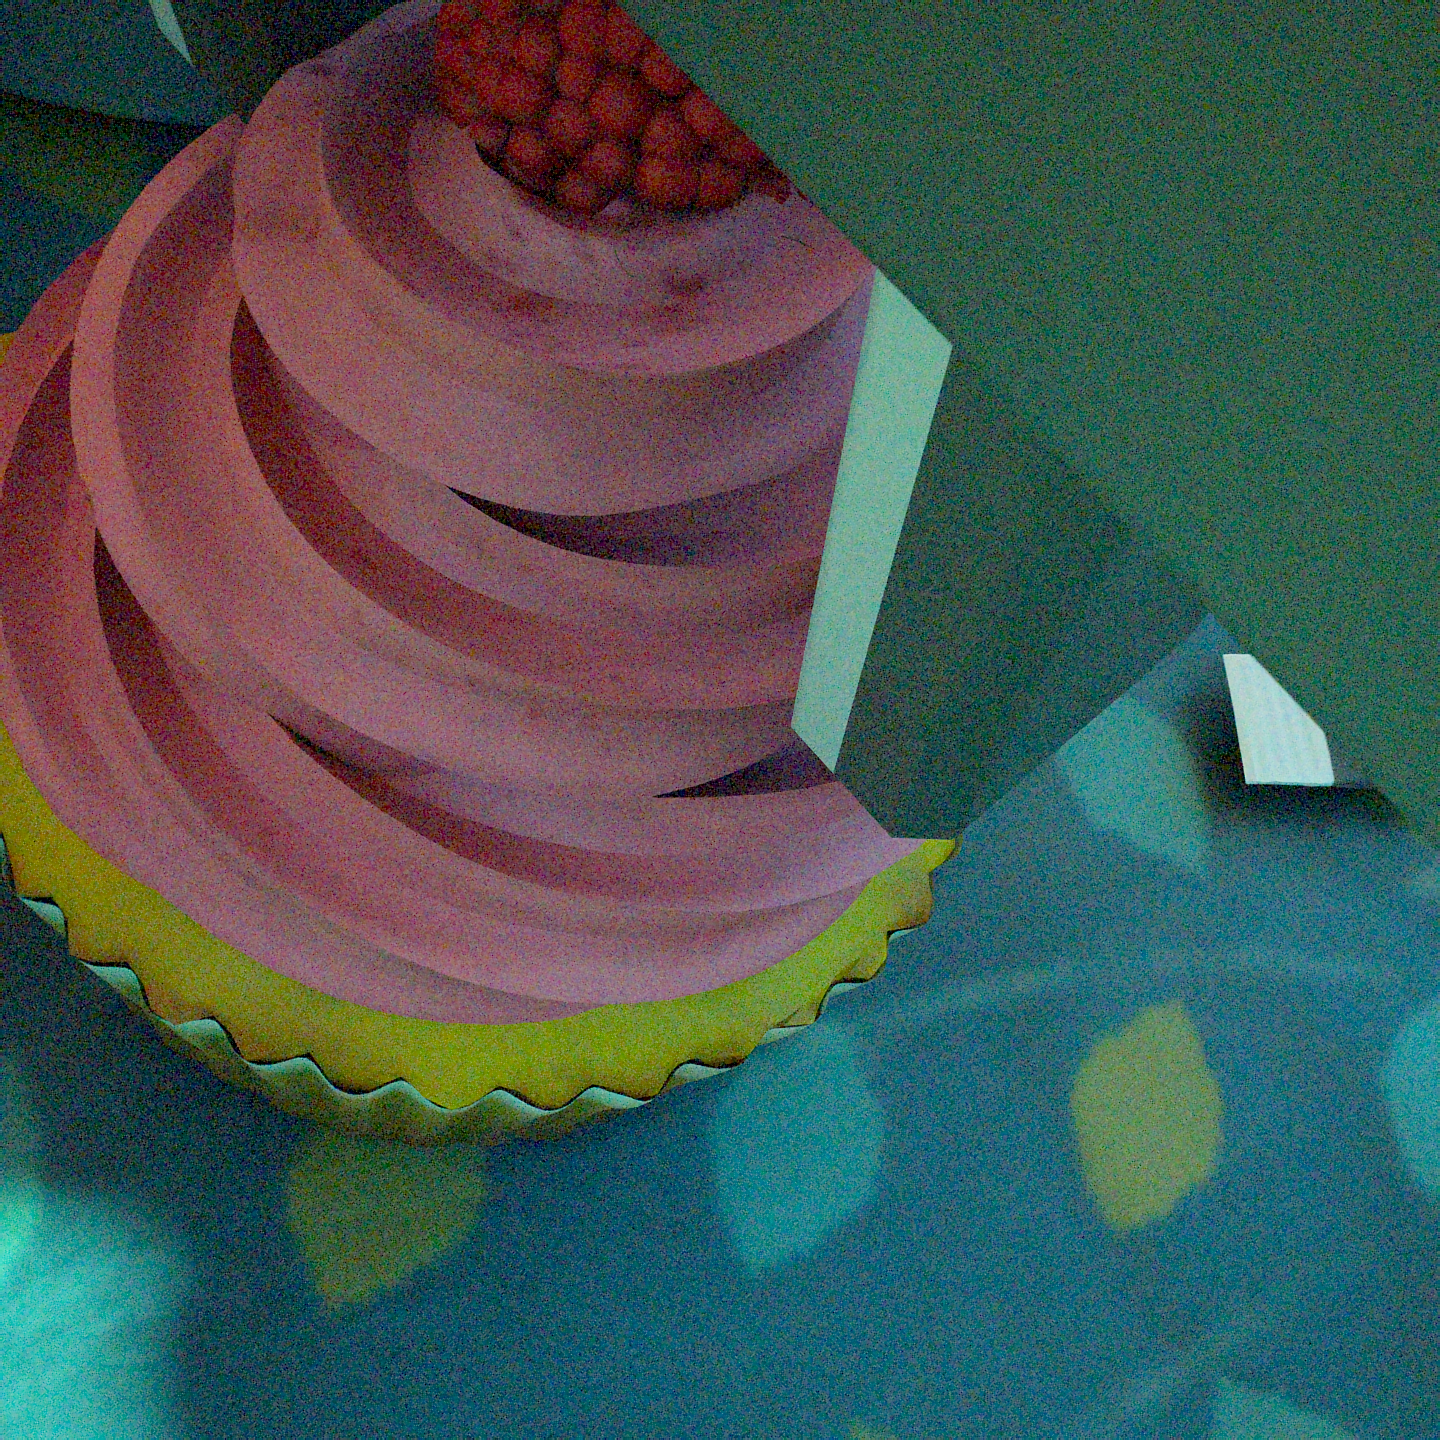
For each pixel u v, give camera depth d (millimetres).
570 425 81
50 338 104
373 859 91
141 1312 116
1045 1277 136
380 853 91
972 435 53
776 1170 133
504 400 81
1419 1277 146
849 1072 138
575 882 91
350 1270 121
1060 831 154
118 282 95
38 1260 115
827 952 109
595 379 78
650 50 76
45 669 93
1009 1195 138
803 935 104
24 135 152
